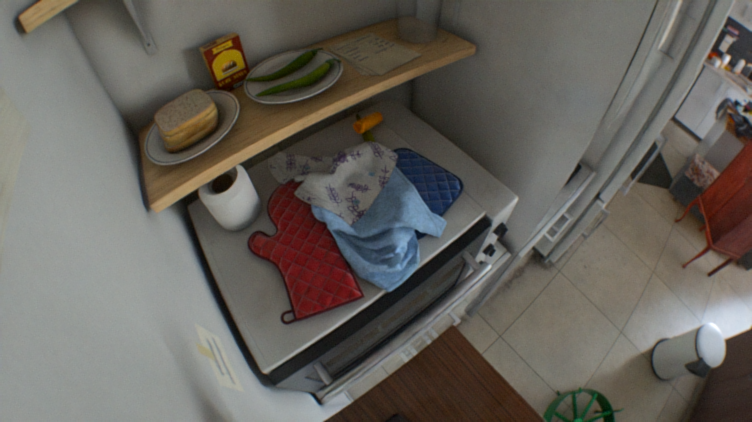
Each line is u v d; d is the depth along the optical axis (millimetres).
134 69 433
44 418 68
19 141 137
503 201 636
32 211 135
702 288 1586
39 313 104
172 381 211
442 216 610
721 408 848
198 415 211
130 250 282
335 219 557
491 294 1246
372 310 513
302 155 721
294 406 508
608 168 1142
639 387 1273
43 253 132
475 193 650
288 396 524
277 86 512
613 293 1665
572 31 468
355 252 540
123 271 242
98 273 195
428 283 579
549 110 611
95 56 364
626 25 376
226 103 506
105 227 246
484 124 804
